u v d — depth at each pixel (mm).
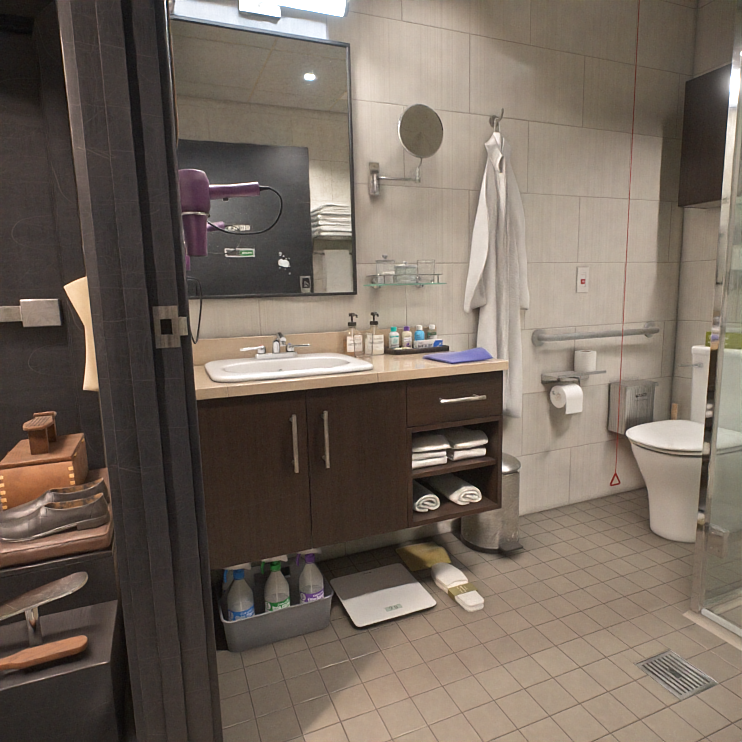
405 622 1702
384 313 2066
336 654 1561
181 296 901
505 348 2202
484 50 2079
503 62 2119
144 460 893
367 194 1974
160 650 947
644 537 2231
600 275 2466
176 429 918
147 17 818
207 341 1803
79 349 2134
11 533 1373
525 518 2445
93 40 795
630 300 2562
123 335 865
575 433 2540
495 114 2137
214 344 1813
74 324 2115
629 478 2727
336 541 1583
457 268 2165
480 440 1797
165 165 855
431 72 2006
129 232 838
